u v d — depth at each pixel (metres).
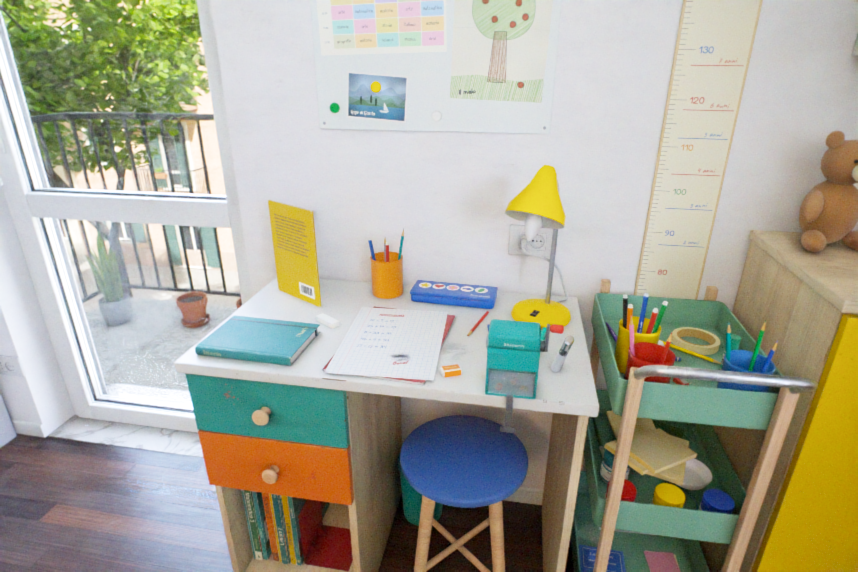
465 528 1.551
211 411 1.085
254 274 1.498
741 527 0.985
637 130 1.175
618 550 1.345
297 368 1.019
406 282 1.424
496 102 1.196
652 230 1.249
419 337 1.126
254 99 1.299
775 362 1.057
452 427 1.310
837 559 1.023
